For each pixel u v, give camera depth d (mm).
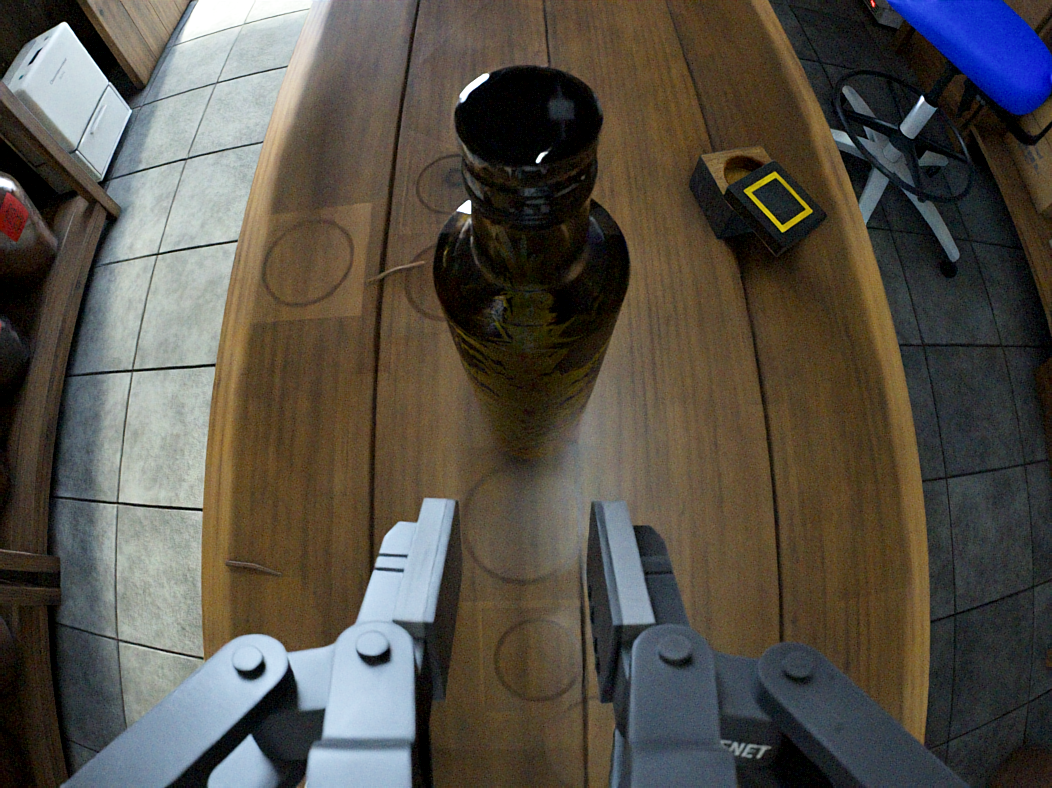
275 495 370
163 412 1161
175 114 1448
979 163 1369
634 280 412
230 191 1334
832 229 425
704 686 68
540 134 104
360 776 50
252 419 386
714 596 346
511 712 327
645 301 407
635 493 367
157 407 1165
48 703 869
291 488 371
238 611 346
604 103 464
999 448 1096
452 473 373
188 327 1221
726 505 363
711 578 350
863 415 379
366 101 471
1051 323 1028
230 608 347
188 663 997
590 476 371
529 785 312
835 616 338
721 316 402
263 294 414
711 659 73
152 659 995
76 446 1139
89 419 1159
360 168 447
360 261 421
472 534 362
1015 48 635
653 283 411
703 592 347
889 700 316
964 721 904
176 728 56
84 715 937
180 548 1071
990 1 687
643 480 370
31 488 996
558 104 107
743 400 384
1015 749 847
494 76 110
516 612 347
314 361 397
